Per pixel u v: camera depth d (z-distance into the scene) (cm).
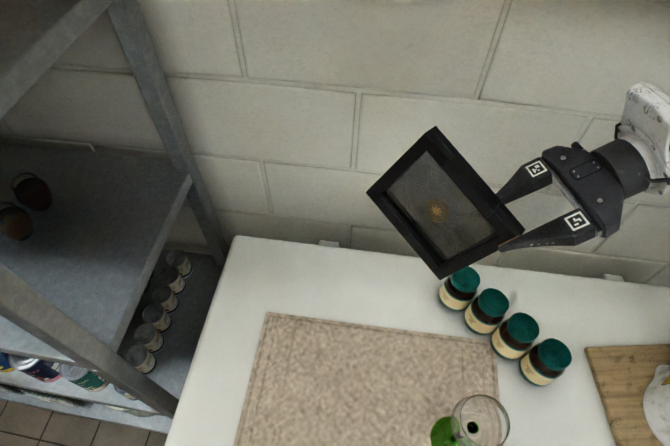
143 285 72.2
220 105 76.7
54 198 81.1
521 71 62.6
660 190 41.6
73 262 72.3
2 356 93.7
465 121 72.0
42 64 44.1
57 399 121.0
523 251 101.0
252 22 62.4
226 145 85.2
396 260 89.5
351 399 72.0
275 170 89.6
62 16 46.2
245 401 71.6
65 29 46.7
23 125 88.6
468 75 64.6
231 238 115.5
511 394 72.9
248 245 91.4
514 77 63.6
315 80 69.4
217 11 61.6
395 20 59.1
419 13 57.7
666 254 93.9
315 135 79.6
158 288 105.9
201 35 65.3
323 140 80.4
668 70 58.5
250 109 76.5
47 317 49.1
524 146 74.5
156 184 83.4
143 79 67.1
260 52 66.5
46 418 146.7
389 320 81.3
